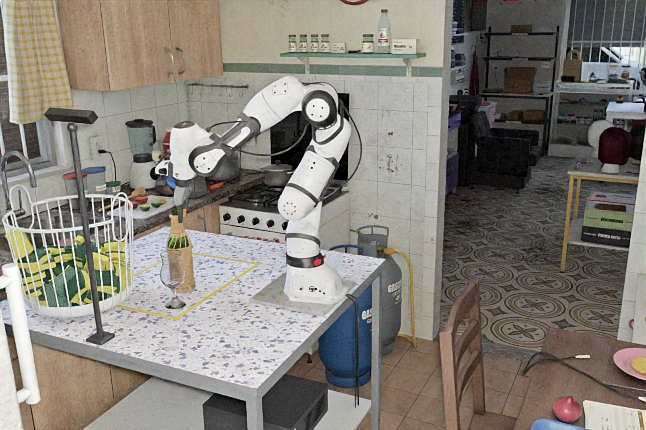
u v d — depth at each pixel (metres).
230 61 3.749
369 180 3.533
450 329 1.773
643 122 4.498
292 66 3.564
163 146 3.729
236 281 2.298
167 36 3.288
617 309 3.983
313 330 1.927
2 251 2.549
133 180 3.435
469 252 4.989
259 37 3.615
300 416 2.378
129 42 3.055
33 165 3.091
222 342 1.864
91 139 3.280
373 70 3.349
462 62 6.902
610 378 1.880
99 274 2.030
